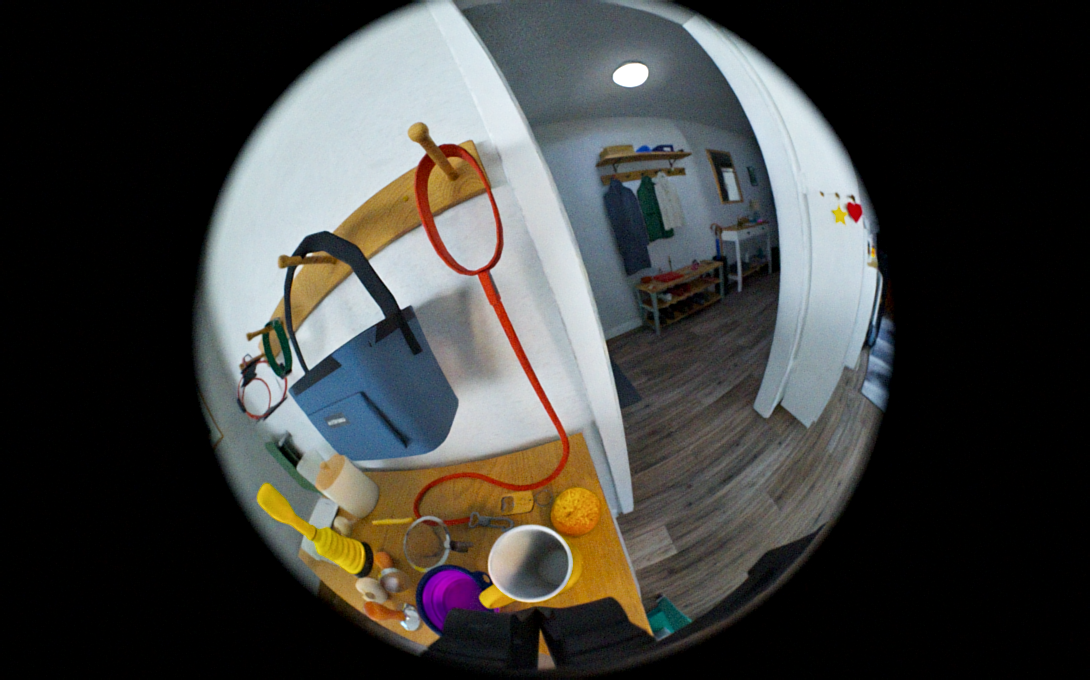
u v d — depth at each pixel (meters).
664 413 1.092
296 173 0.120
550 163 1.463
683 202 1.678
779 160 0.220
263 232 0.130
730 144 1.333
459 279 0.261
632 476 0.832
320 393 0.137
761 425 0.642
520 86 0.708
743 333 1.285
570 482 0.275
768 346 1.013
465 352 0.300
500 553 0.131
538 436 0.384
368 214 0.190
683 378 1.257
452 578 0.130
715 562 0.249
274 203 0.120
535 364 0.321
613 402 0.353
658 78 0.605
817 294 0.340
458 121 0.175
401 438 0.167
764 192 1.604
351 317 0.253
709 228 1.806
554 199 0.224
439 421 0.200
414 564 0.150
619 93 0.878
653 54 0.353
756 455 0.539
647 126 1.325
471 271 0.187
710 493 0.546
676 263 1.930
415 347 0.194
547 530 0.141
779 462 0.414
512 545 0.147
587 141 1.396
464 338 0.292
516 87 0.710
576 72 0.625
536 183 0.214
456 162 0.188
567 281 0.264
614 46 0.351
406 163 0.187
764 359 0.957
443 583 0.119
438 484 0.326
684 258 1.918
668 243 1.840
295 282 0.190
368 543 0.168
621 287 1.963
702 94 0.653
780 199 0.314
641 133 1.364
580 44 0.360
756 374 0.916
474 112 0.173
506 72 0.546
